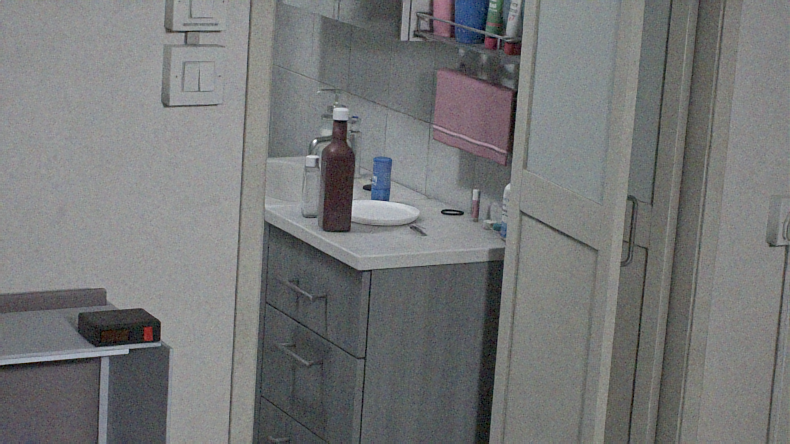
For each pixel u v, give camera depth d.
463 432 4.094
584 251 3.595
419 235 4.077
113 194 2.937
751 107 3.485
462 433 4.093
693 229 3.496
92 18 2.858
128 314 2.683
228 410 3.115
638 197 3.593
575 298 3.632
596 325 3.545
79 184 2.907
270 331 4.272
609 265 3.496
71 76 2.863
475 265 4.013
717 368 3.586
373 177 4.304
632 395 3.645
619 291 3.653
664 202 3.524
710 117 3.441
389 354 3.962
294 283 4.158
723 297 3.554
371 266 3.890
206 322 3.061
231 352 3.094
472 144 4.162
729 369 3.600
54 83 2.853
